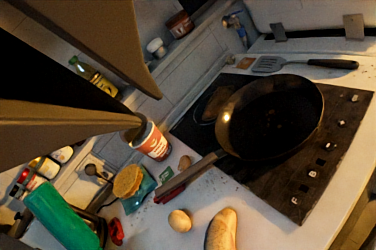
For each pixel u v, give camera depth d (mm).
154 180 544
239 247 293
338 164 270
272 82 448
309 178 288
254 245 281
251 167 374
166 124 678
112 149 614
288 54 529
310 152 315
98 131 53
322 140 312
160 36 700
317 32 529
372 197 769
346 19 399
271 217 294
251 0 578
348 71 362
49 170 554
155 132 529
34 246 387
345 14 394
